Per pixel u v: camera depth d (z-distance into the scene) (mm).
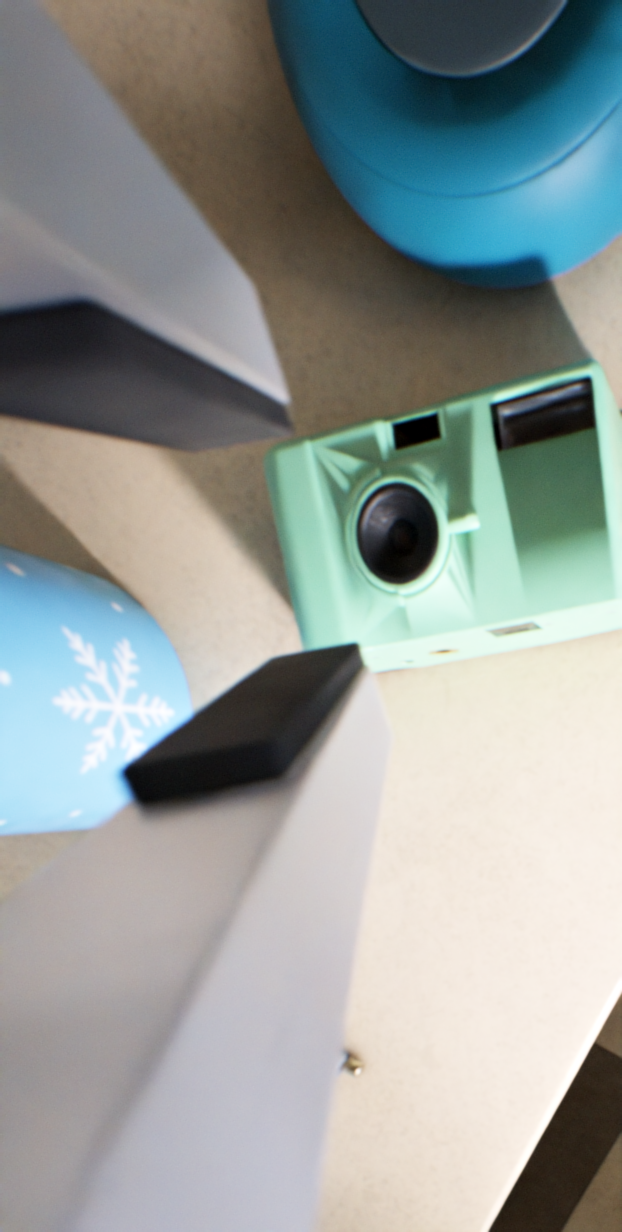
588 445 196
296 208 226
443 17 171
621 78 169
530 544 206
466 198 183
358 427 206
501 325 224
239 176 227
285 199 226
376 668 249
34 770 224
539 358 225
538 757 258
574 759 256
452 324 227
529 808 263
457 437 202
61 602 230
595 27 165
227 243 232
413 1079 303
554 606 209
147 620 265
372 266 226
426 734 263
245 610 263
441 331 228
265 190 226
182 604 267
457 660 254
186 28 219
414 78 175
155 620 270
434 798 269
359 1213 328
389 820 275
